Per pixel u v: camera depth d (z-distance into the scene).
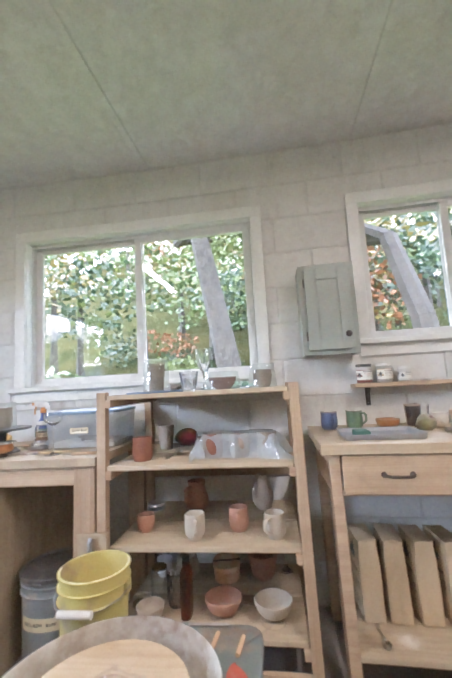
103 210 2.283
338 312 1.814
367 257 2.087
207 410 2.038
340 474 1.364
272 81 1.675
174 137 1.999
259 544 1.389
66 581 0.963
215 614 1.438
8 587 1.581
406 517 1.829
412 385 1.895
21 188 2.388
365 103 1.834
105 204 2.285
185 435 1.877
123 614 1.002
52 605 1.493
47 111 1.782
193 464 1.431
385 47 1.542
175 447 1.859
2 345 2.276
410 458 1.317
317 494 1.901
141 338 2.199
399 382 1.792
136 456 1.535
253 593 1.614
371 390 1.922
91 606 0.946
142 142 2.026
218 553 1.856
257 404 2.001
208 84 1.670
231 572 1.697
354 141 2.094
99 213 2.284
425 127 2.044
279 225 2.102
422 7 1.401
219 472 1.980
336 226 2.052
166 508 1.862
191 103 1.772
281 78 1.662
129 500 1.993
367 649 1.319
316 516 1.890
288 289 2.050
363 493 1.326
